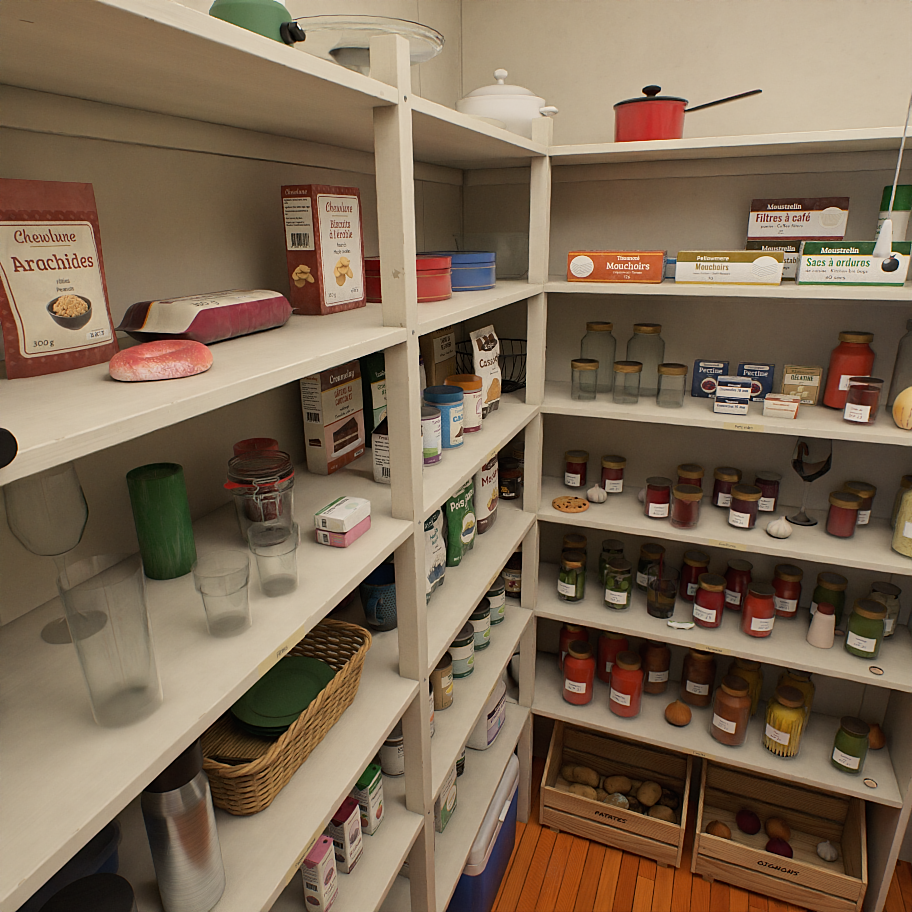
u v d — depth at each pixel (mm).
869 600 1664
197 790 715
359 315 1070
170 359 627
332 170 1295
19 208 630
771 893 1876
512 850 2048
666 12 1570
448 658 1501
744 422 1519
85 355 692
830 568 1823
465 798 1684
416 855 1274
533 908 1883
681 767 2160
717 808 2155
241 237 1079
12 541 778
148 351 657
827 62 1485
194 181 974
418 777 1206
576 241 1808
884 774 1739
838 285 1434
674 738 1870
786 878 1843
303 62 657
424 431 1243
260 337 868
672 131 1466
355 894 1088
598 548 2068
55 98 746
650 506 1726
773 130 1562
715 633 1765
